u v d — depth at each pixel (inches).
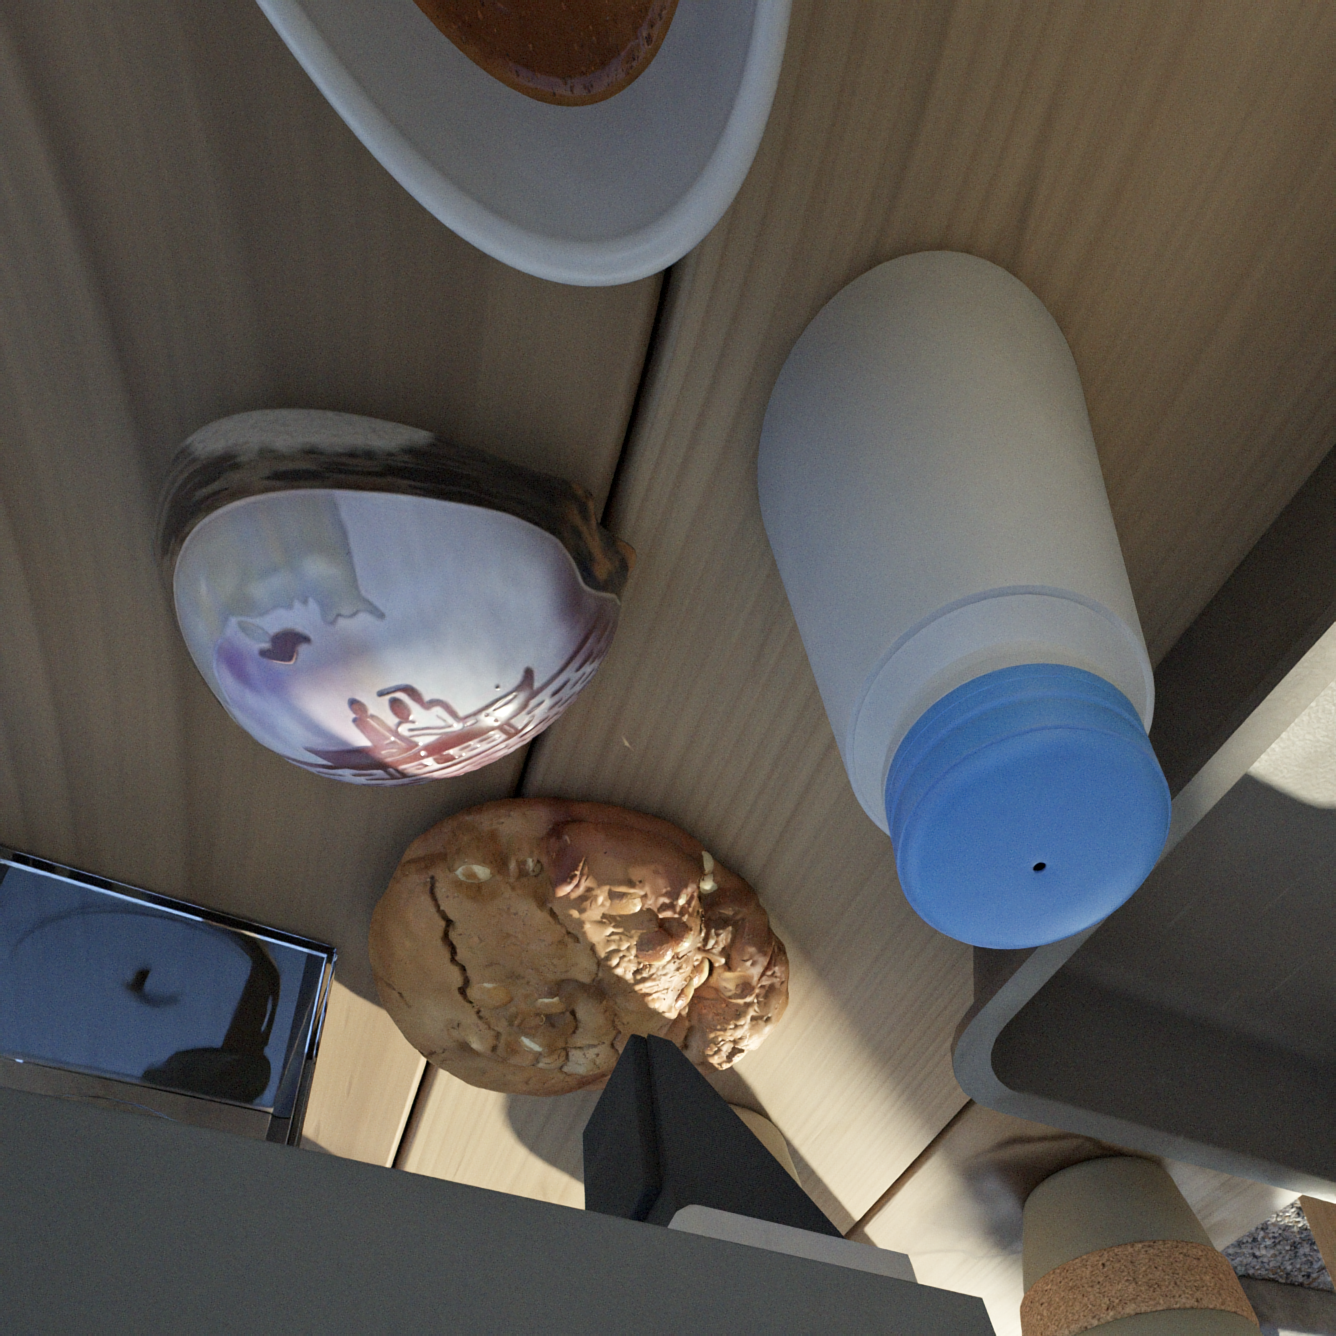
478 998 10.62
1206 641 9.20
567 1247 3.10
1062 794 5.65
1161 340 8.01
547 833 10.05
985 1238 18.23
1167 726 9.32
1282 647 8.27
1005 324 7.16
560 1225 3.15
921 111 7.06
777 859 11.22
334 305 7.42
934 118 7.09
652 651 9.29
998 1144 15.99
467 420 7.86
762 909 11.27
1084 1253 15.46
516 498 7.65
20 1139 2.54
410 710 7.67
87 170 7.15
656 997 11.14
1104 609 6.06
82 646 8.88
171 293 7.42
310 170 7.07
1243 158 7.47
